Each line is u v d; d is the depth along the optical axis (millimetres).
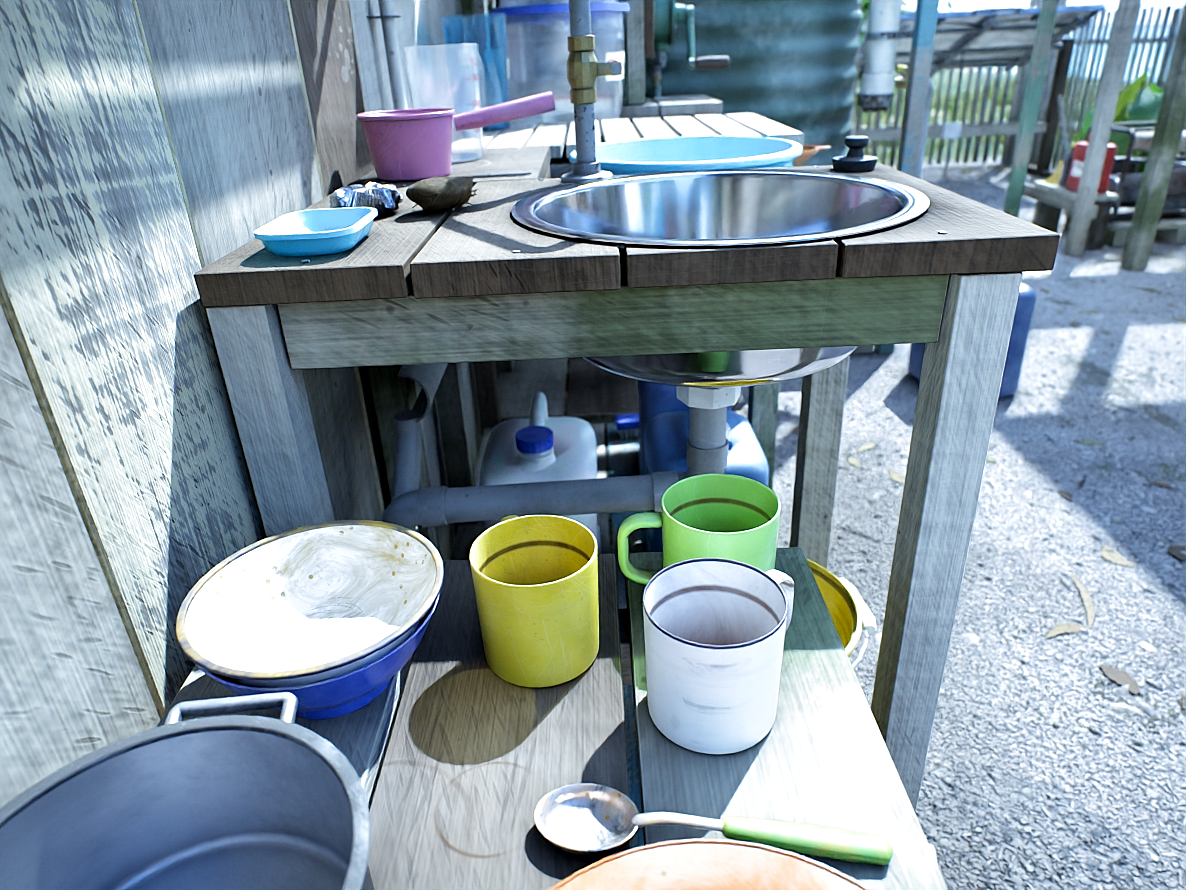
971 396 681
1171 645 1491
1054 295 3450
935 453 705
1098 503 1943
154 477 583
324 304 656
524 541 595
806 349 712
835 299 657
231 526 699
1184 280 3564
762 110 2577
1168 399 2456
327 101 1006
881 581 1704
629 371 745
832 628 598
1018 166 4492
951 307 656
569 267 625
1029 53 5919
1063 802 1197
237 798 438
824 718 520
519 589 513
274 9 850
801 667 563
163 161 613
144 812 422
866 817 453
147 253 586
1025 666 1459
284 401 679
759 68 2529
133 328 564
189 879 431
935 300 658
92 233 523
